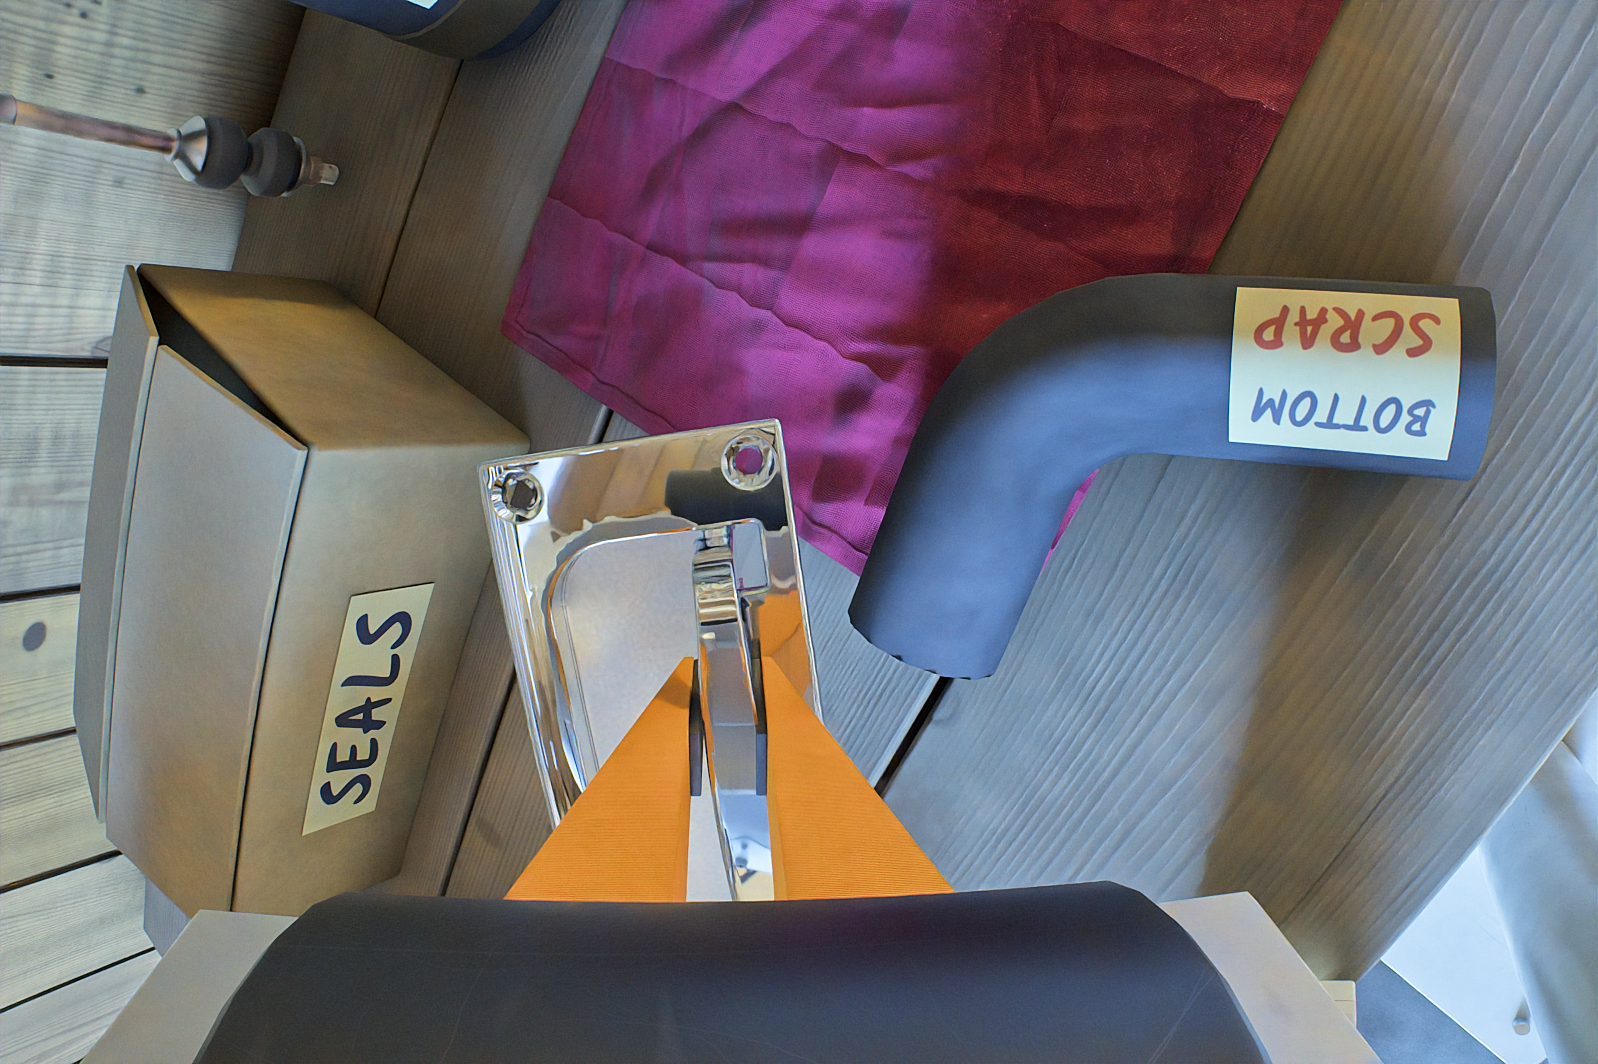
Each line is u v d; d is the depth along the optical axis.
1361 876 0.236
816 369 0.303
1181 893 0.262
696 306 0.324
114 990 0.718
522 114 0.360
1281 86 0.224
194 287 0.352
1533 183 0.199
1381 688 0.230
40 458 0.466
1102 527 0.265
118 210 0.434
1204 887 0.258
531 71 0.356
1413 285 0.192
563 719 0.190
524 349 0.368
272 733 0.330
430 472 0.333
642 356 0.337
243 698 0.316
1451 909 0.930
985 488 0.232
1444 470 0.191
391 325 0.412
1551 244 0.198
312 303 0.397
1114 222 0.252
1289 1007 0.066
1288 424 0.198
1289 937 0.247
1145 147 0.245
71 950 0.654
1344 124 0.220
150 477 0.310
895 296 0.287
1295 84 0.223
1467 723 0.219
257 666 0.309
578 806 0.129
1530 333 0.203
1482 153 0.204
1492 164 0.203
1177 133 0.240
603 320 0.344
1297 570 0.239
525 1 0.325
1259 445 0.208
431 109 0.388
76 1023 0.698
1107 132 0.250
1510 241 0.203
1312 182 0.226
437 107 0.386
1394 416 0.185
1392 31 0.210
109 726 0.364
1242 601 0.247
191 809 0.345
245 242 0.478
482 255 0.377
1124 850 0.270
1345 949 0.239
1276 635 0.244
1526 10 0.194
